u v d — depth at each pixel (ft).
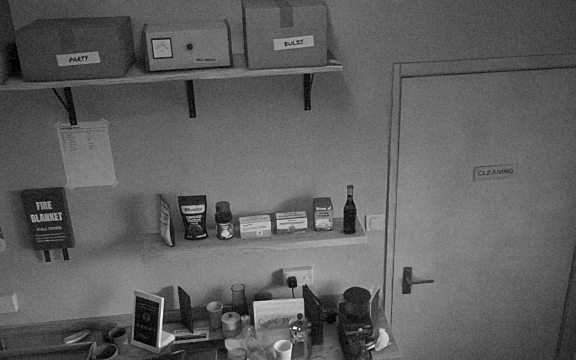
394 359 8.941
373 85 8.765
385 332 9.138
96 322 9.726
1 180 8.660
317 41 7.478
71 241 9.031
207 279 9.732
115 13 7.942
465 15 8.517
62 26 7.269
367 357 8.890
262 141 8.903
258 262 9.721
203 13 8.076
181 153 8.826
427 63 8.687
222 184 9.101
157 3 7.955
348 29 8.397
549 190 9.849
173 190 9.043
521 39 8.758
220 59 7.566
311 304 9.244
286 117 8.800
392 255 9.973
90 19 7.686
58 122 8.420
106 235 9.206
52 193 8.691
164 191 9.032
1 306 9.320
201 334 9.586
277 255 9.711
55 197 8.721
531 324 10.940
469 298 10.534
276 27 7.341
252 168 9.056
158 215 9.177
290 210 9.415
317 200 9.030
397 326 10.589
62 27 7.198
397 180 9.442
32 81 7.284
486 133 9.300
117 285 9.576
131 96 8.404
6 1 7.603
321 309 8.994
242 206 9.288
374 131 9.055
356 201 9.493
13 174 8.646
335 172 9.248
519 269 10.414
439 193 9.623
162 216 8.778
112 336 9.275
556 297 10.760
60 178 8.755
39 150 8.552
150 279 9.605
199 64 7.546
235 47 8.308
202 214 8.879
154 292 9.710
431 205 9.694
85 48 7.161
